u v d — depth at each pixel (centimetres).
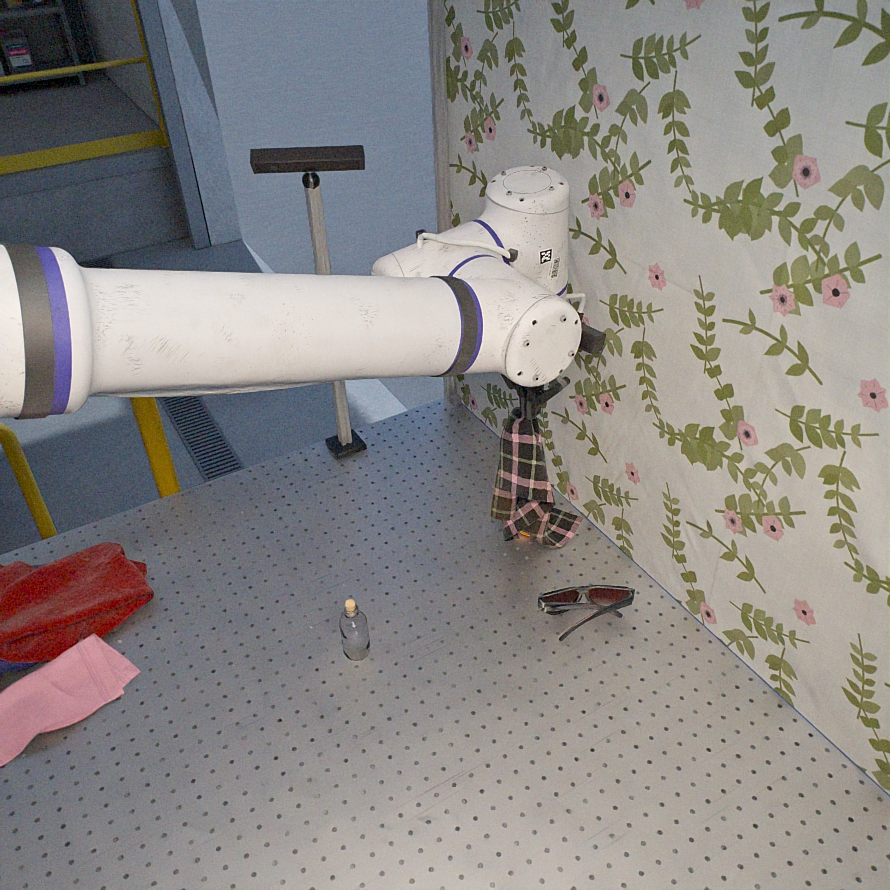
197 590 135.9
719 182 96.1
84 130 592.2
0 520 366.0
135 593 131.5
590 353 119.8
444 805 106.0
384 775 109.4
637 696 117.5
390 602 132.5
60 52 703.6
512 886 98.1
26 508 371.6
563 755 110.8
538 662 122.6
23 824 106.2
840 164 82.5
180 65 514.8
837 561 99.6
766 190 90.9
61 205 543.5
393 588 134.8
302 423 414.8
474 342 84.6
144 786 109.5
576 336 91.0
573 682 119.7
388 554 140.8
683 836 102.0
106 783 110.0
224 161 556.2
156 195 569.0
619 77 104.4
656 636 125.6
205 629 129.5
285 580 136.9
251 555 141.7
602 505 140.2
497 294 87.0
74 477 387.5
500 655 123.7
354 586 135.4
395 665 123.8
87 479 386.0
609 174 111.7
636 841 101.7
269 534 145.6
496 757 110.9
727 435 108.6
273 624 129.8
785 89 85.0
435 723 115.2
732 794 106.0
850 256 84.8
